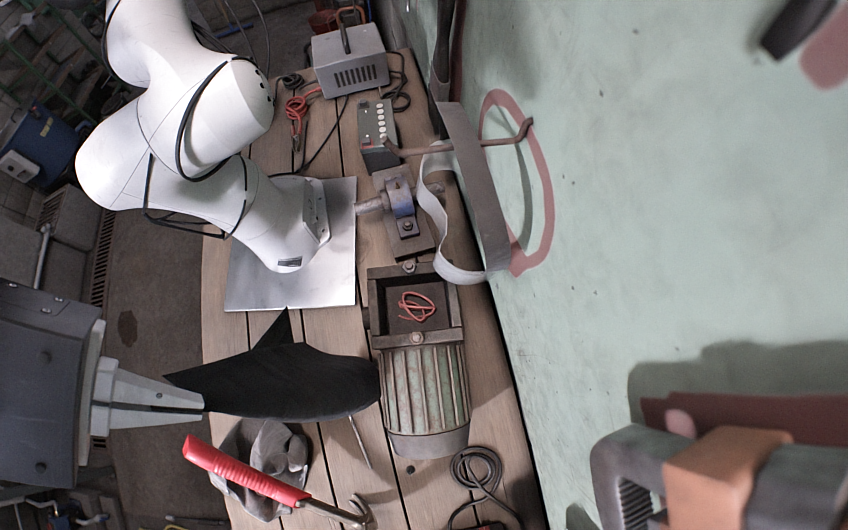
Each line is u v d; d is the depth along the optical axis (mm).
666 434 81
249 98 238
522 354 318
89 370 97
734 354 72
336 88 666
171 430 1171
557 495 263
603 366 160
